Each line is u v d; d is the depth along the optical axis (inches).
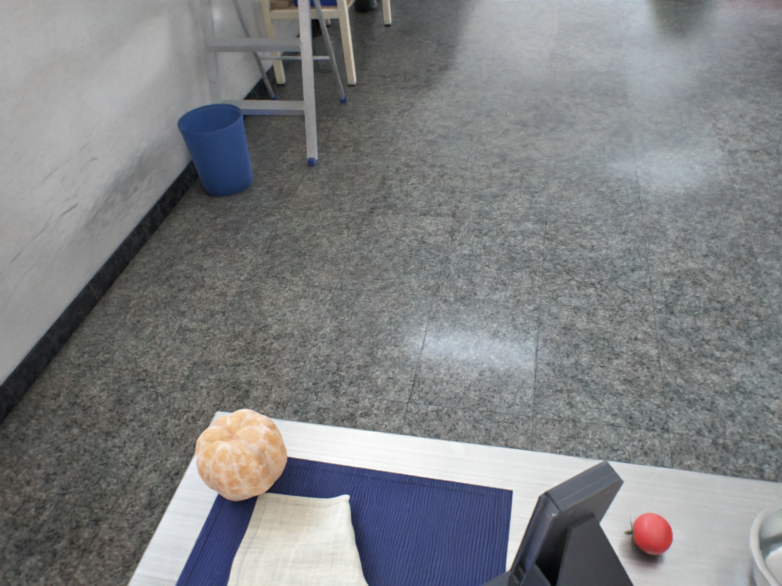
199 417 65.91
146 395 68.81
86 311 79.22
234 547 18.44
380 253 83.74
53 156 72.44
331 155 104.26
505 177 94.75
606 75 117.45
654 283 74.89
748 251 77.65
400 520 18.61
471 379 66.50
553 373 66.13
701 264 76.64
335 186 97.05
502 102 113.02
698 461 57.14
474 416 62.96
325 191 96.24
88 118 77.50
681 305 71.82
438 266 80.70
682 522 17.97
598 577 14.63
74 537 56.96
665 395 62.82
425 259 81.98
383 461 20.32
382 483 19.57
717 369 64.65
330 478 19.86
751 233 80.13
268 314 76.78
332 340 72.55
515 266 79.39
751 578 16.68
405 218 89.16
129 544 55.99
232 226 91.45
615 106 108.22
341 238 86.97
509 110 110.53
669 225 82.79
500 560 17.47
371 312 75.45
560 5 146.93
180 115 96.99
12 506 59.92
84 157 77.37
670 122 102.57
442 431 61.96
